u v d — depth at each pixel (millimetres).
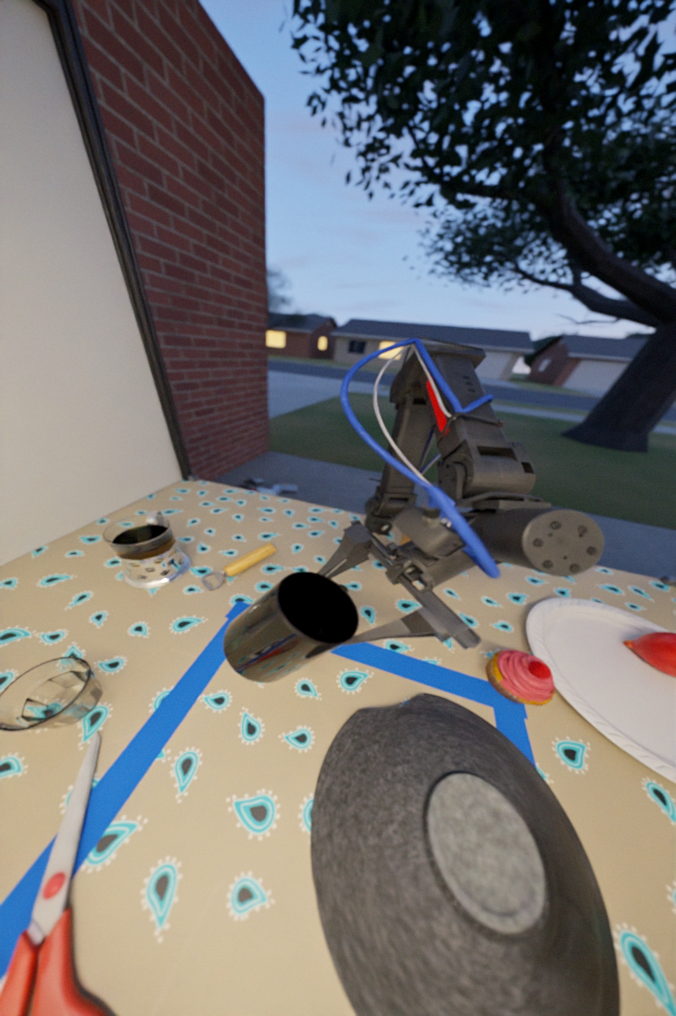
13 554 431
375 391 298
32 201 324
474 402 284
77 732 258
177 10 925
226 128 1212
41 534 458
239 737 266
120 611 372
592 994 157
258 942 176
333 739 269
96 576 420
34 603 371
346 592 255
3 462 381
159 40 911
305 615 280
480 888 169
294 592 272
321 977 168
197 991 161
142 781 234
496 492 233
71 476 469
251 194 1454
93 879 191
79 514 505
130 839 207
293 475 2275
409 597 439
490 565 159
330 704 297
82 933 173
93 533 506
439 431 319
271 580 444
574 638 398
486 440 268
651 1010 168
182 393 1521
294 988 164
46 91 305
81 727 262
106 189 369
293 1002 161
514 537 194
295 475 2278
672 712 320
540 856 182
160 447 623
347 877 188
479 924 158
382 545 290
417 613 209
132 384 512
